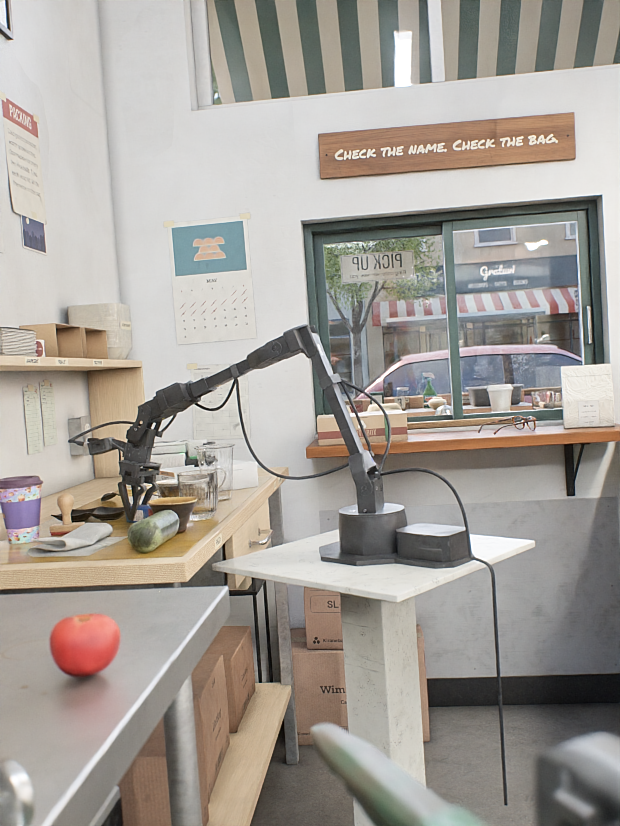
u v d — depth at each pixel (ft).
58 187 7.841
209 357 9.384
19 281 6.888
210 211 9.291
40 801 1.803
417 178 9.039
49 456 7.271
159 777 4.738
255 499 6.220
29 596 3.631
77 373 8.033
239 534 5.629
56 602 3.497
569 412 8.471
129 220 9.390
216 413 9.402
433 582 4.281
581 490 9.047
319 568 4.722
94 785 1.965
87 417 7.840
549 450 9.058
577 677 9.144
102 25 9.298
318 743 1.643
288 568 4.773
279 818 7.190
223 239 9.288
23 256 6.993
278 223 9.221
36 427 7.024
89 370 8.197
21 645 2.931
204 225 9.303
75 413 7.921
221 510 5.656
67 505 5.107
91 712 2.281
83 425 7.727
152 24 9.239
